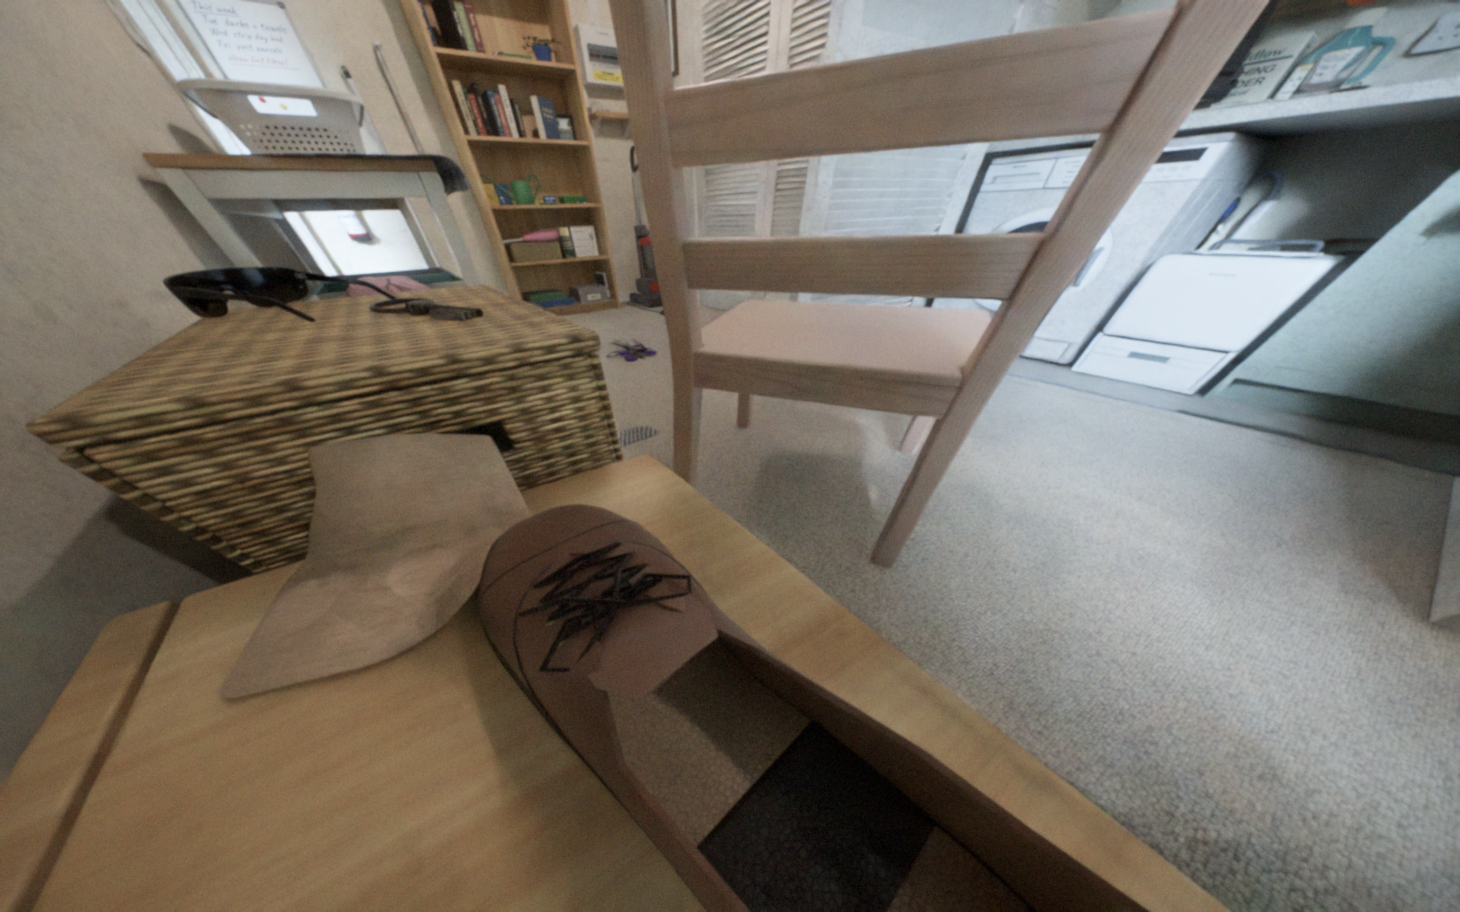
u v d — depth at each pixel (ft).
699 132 1.273
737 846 0.384
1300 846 1.289
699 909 0.399
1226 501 2.759
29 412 0.884
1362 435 3.451
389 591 0.748
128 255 1.551
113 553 0.890
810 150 1.209
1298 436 3.449
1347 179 4.084
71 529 0.836
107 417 0.664
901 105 1.062
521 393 1.023
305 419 0.811
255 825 0.467
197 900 0.415
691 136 1.290
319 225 6.581
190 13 4.896
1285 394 3.842
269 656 0.622
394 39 5.805
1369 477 2.941
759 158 1.274
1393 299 3.121
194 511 0.809
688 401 2.209
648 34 1.110
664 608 0.393
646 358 5.968
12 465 0.798
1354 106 2.859
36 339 0.995
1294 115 3.049
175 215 2.151
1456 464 3.046
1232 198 4.384
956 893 0.352
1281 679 1.735
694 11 5.976
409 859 0.437
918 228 4.401
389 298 1.515
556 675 0.361
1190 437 3.511
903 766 0.374
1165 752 1.520
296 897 0.415
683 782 0.434
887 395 1.761
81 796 0.508
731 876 0.366
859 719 0.357
